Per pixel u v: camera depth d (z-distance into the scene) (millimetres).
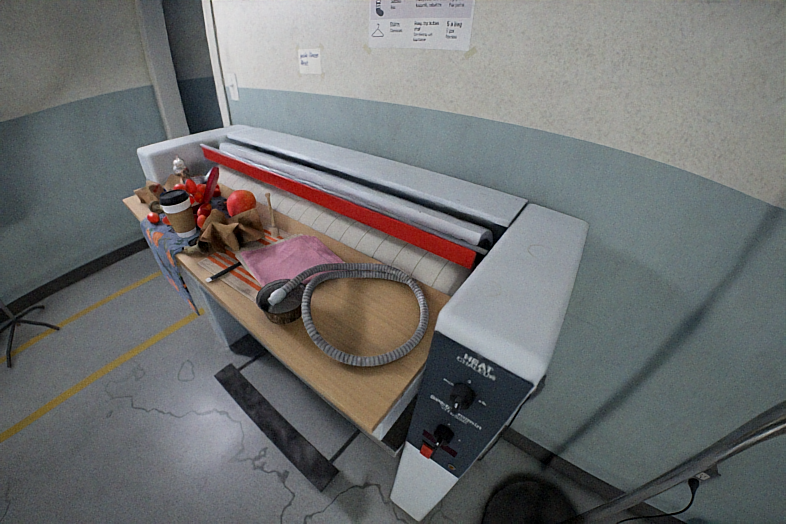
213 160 951
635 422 755
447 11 586
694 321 551
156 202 765
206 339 1548
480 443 417
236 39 1046
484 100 639
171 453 1060
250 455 1094
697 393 599
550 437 1011
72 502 816
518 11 508
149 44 1550
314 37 831
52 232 1618
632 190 537
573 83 516
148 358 1416
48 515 760
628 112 480
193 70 1961
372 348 440
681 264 529
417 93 730
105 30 1398
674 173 473
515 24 524
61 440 998
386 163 781
